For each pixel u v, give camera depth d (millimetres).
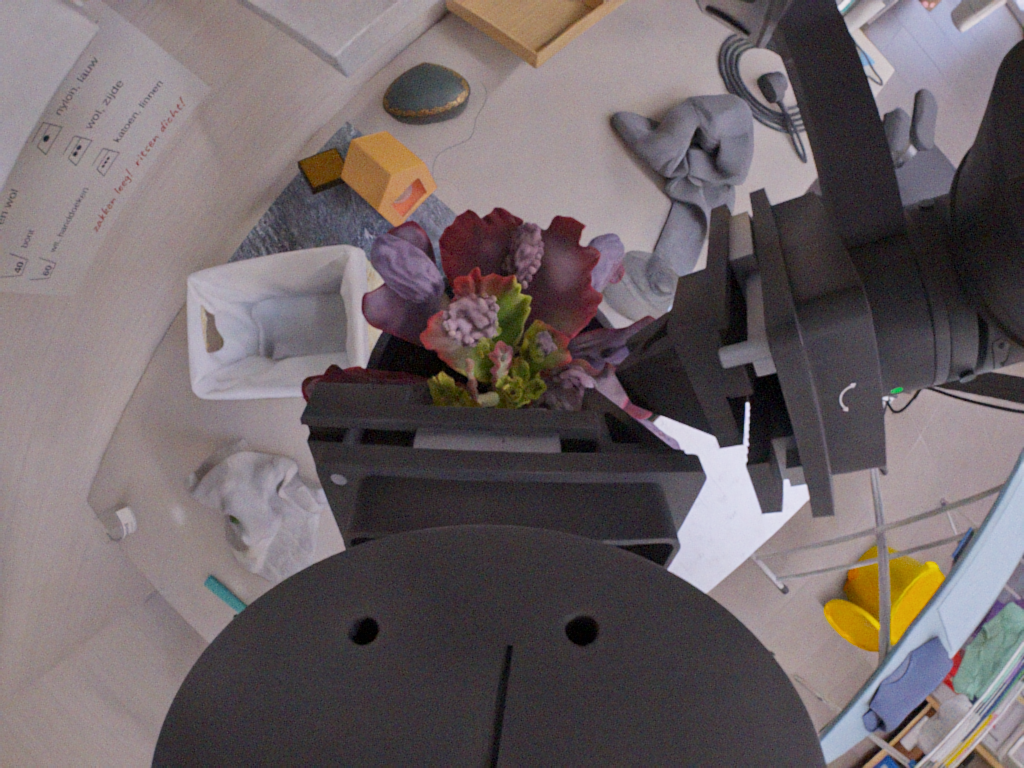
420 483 111
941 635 708
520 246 206
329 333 584
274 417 612
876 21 1303
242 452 579
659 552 112
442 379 159
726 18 103
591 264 211
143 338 559
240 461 568
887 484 1544
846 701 1679
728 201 551
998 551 680
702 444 690
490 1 482
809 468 99
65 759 591
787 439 117
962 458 1527
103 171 303
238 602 621
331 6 136
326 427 129
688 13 539
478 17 461
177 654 1353
